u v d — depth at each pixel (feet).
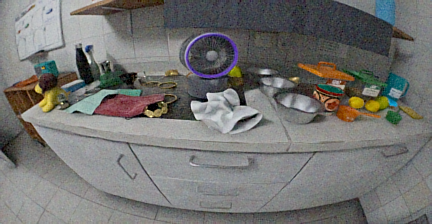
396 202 1.218
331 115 1.317
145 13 2.069
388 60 1.999
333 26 1.300
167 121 1.214
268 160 1.214
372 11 1.474
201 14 1.421
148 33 2.302
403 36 1.097
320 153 1.135
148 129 1.107
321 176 1.403
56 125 1.134
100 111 1.246
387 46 1.253
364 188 1.863
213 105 1.197
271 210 2.310
